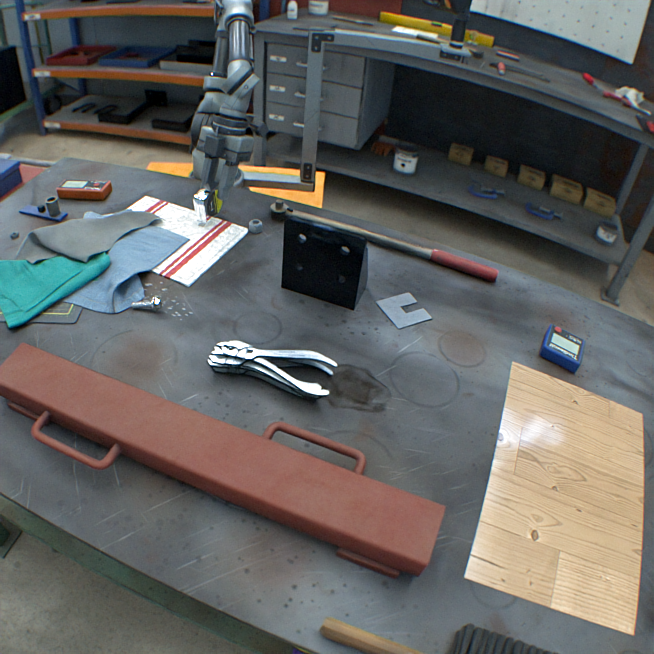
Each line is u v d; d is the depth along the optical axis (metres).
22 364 0.702
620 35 1.750
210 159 0.939
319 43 0.912
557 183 2.342
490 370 0.784
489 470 0.673
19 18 2.456
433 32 2.123
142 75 2.544
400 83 2.514
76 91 3.356
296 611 0.558
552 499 0.645
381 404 0.737
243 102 0.855
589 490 0.652
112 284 0.854
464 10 0.798
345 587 0.576
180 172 1.388
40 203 1.067
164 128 2.824
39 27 2.995
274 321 0.834
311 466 0.611
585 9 1.746
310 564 0.593
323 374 0.768
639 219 2.410
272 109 2.256
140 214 0.984
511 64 1.870
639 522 0.619
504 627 0.543
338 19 2.144
